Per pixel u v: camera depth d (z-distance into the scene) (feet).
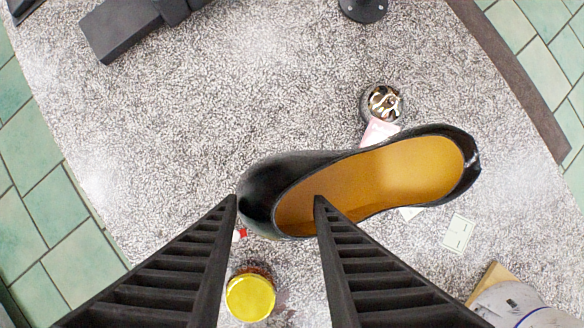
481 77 1.982
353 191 0.789
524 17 5.530
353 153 0.645
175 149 1.831
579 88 5.441
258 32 1.933
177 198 1.801
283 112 1.886
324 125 1.890
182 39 1.906
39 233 4.622
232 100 1.879
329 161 0.580
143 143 1.824
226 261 0.428
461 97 1.957
